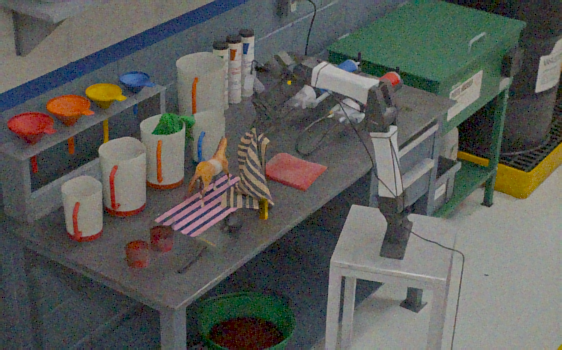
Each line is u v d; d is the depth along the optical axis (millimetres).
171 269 2889
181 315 2835
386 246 3022
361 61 4206
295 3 4126
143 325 3812
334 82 2938
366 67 4203
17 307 3243
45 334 3568
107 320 3837
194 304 3931
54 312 3566
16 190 3036
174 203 3194
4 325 3377
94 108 3256
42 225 3066
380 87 2874
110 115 3216
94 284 3702
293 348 3721
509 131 5078
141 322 3827
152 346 3709
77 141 3403
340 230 3738
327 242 4324
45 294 3499
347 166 3424
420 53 4253
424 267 2952
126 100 3311
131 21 3441
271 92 3049
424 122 3719
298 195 3255
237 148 3513
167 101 3731
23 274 3220
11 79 3080
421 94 3922
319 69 2945
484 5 4827
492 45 4349
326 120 3712
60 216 3112
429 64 4158
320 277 4106
